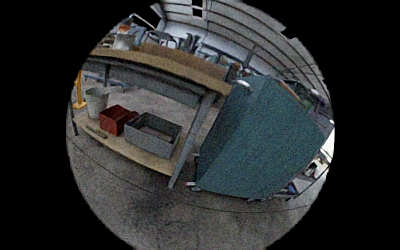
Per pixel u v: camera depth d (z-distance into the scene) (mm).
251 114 398
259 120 407
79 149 540
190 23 5751
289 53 4239
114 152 756
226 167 563
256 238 526
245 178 610
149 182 711
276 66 6623
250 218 715
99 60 296
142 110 1573
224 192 713
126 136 652
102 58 294
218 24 4999
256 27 3847
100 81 1775
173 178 651
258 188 676
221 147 524
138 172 734
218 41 6512
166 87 412
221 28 5381
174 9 4184
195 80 316
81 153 532
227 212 727
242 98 491
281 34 3223
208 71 326
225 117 655
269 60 6455
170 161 728
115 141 630
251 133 442
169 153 689
